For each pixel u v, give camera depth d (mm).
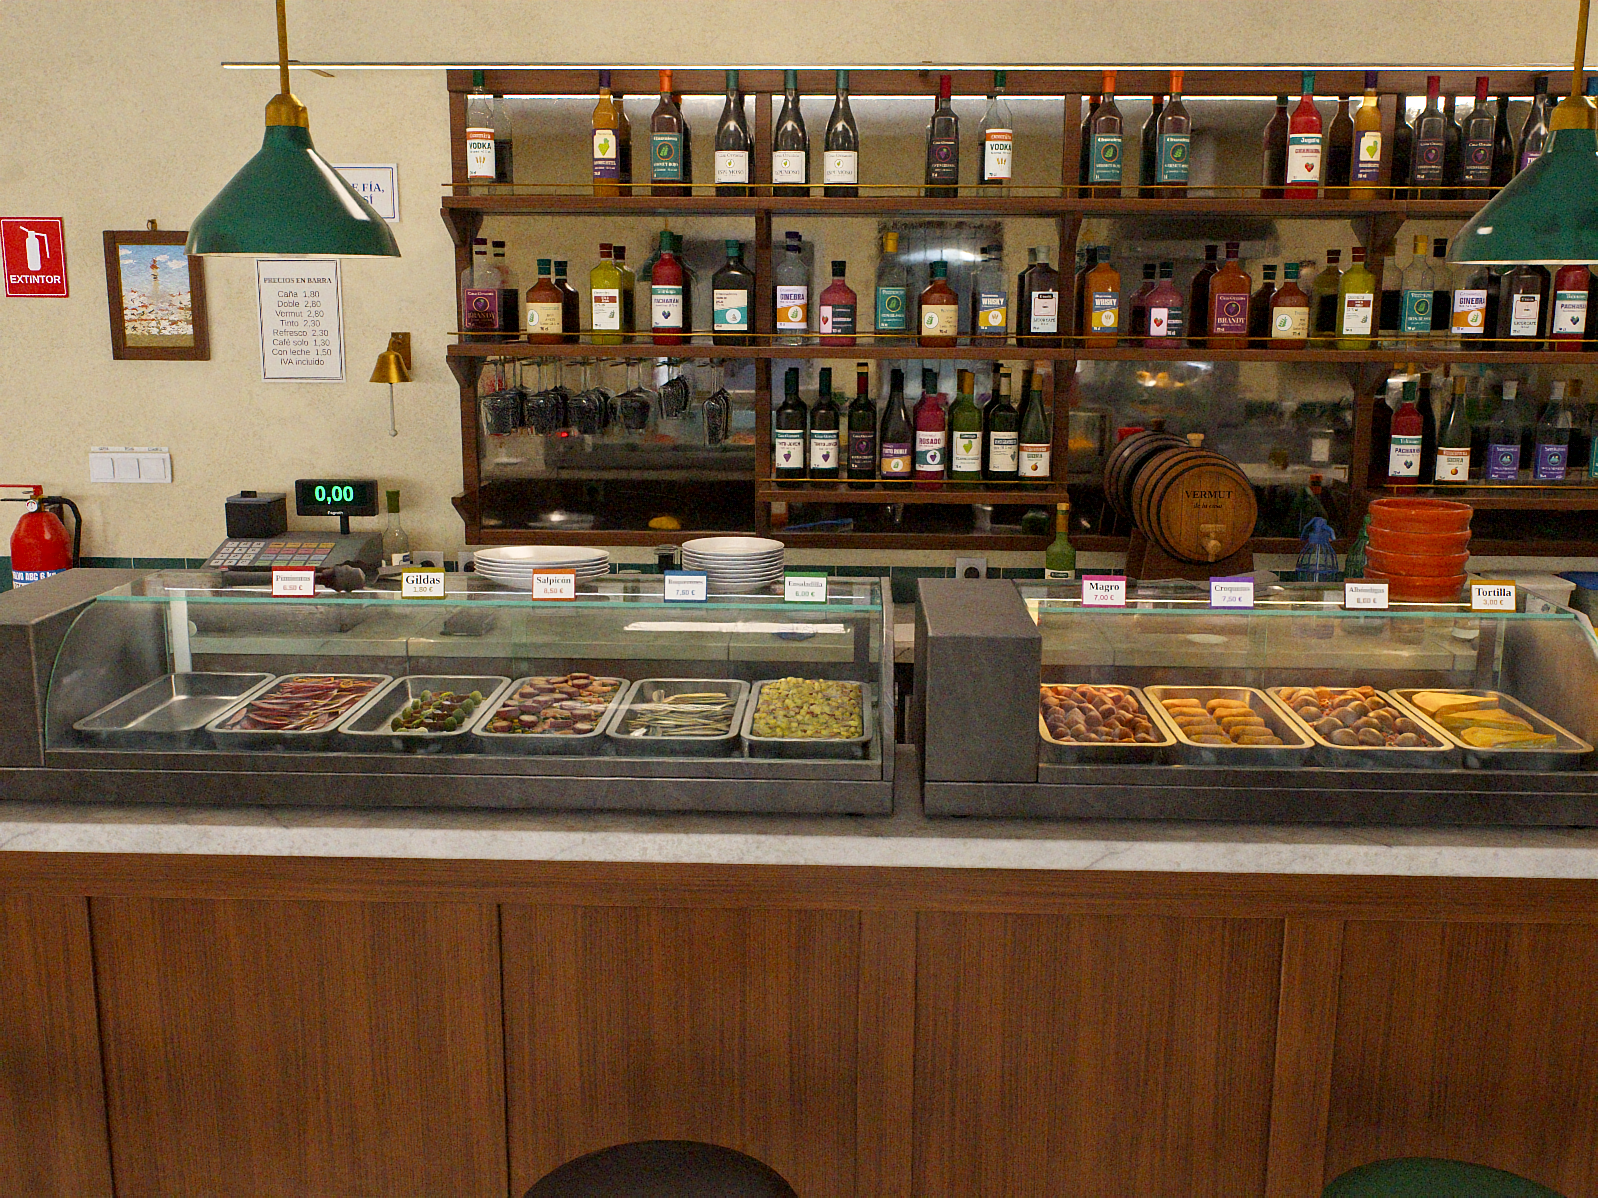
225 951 2195
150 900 2183
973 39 3953
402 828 1985
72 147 4081
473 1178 2238
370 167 4051
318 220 1940
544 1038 2204
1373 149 3826
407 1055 2216
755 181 4039
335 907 2176
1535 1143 2184
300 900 2176
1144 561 3833
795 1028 2188
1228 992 2156
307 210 1941
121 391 4202
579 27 3979
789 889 2133
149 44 4023
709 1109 2217
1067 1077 2189
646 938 2169
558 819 2022
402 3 3982
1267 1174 2197
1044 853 1956
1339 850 1942
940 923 2150
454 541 4252
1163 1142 2203
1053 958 2155
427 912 2173
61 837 1996
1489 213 1965
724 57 3981
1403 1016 2154
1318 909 2113
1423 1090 2174
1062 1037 2177
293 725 2099
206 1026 2218
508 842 1977
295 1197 2267
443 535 4250
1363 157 3833
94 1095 2232
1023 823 2017
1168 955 2148
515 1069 2215
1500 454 3950
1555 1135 2181
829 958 2166
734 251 3939
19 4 4015
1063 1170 2217
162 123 4061
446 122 4036
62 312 4166
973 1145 2214
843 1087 2203
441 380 4167
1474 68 3660
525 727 2073
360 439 4206
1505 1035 2154
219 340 4166
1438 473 3981
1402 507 2265
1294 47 3930
